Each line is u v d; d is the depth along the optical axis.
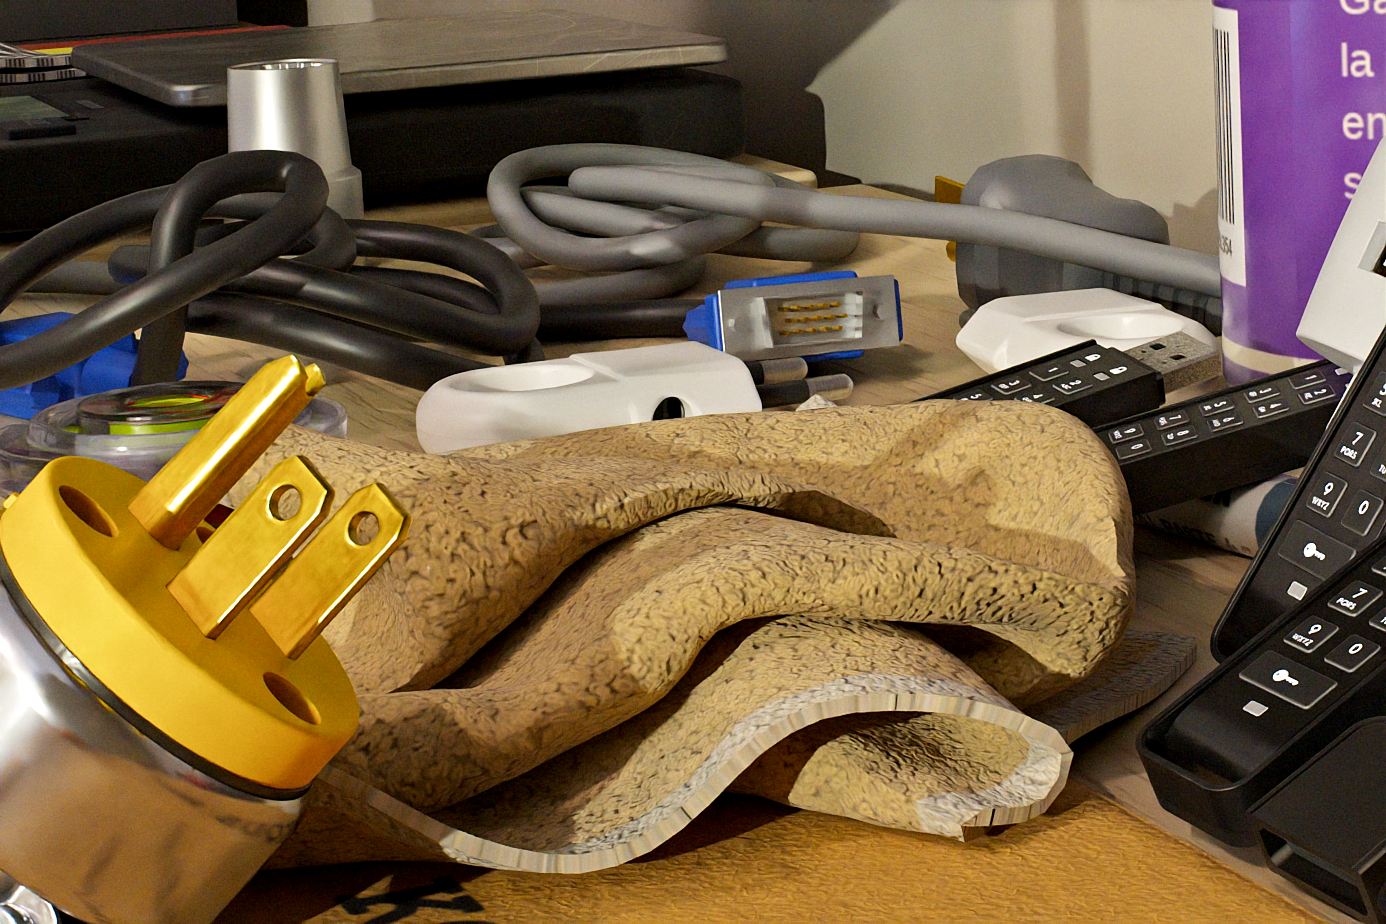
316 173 0.538
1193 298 0.570
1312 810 0.306
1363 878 0.297
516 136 0.825
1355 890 0.305
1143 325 0.544
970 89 0.810
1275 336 0.495
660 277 0.658
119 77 0.860
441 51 0.856
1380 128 0.479
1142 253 0.567
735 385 0.513
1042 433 0.382
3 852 0.265
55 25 1.337
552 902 0.305
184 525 0.284
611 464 0.351
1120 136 0.739
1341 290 0.382
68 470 0.281
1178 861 0.309
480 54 0.843
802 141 0.914
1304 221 0.488
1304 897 0.310
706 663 0.328
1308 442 0.429
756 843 0.319
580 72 0.834
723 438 0.401
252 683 0.272
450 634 0.329
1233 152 0.501
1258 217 0.496
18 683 0.264
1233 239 0.503
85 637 0.266
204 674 0.266
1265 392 0.438
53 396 0.556
